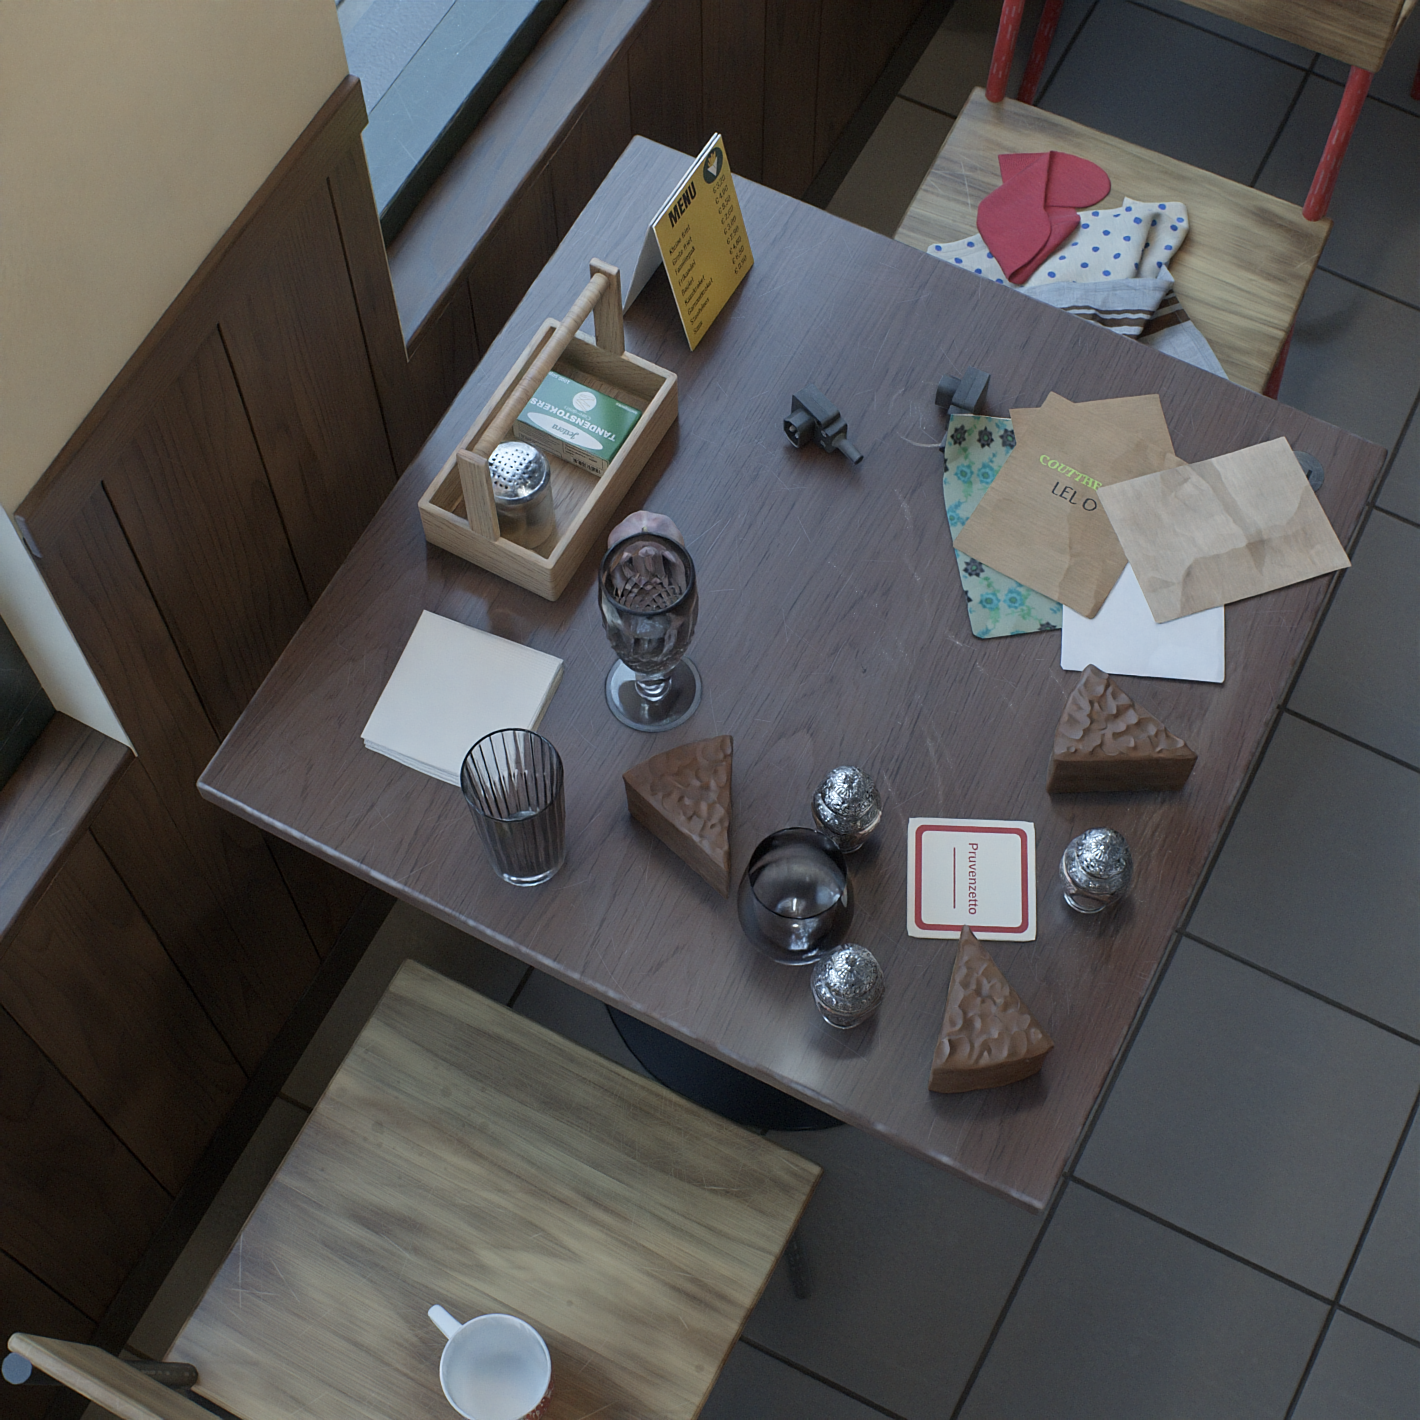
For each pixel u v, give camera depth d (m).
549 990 2.437
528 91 1.996
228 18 1.394
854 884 1.687
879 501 1.831
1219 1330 2.273
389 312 1.813
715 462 1.847
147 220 1.413
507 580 1.800
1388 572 2.656
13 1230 1.894
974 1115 1.610
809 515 1.825
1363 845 2.505
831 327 1.905
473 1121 1.895
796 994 1.650
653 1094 1.904
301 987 2.323
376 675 1.764
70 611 1.539
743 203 1.962
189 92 1.391
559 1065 1.916
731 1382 2.255
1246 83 2.983
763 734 1.741
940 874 1.688
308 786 1.723
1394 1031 2.411
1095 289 2.230
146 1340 2.273
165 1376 1.722
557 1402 1.793
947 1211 2.330
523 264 2.033
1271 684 1.758
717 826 1.635
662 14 2.077
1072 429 1.855
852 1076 1.623
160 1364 1.722
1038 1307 2.286
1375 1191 2.334
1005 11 2.276
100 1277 2.135
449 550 1.807
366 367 1.818
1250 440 1.855
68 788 1.704
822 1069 1.625
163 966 1.959
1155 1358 2.262
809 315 1.910
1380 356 2.791
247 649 1.841
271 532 1.787
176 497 1.612
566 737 1.741
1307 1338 2.268
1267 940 2.457
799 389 1.878
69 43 1.250
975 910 1.675
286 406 1.714
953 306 1.914
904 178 2.911
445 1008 1.938
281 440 1.732
